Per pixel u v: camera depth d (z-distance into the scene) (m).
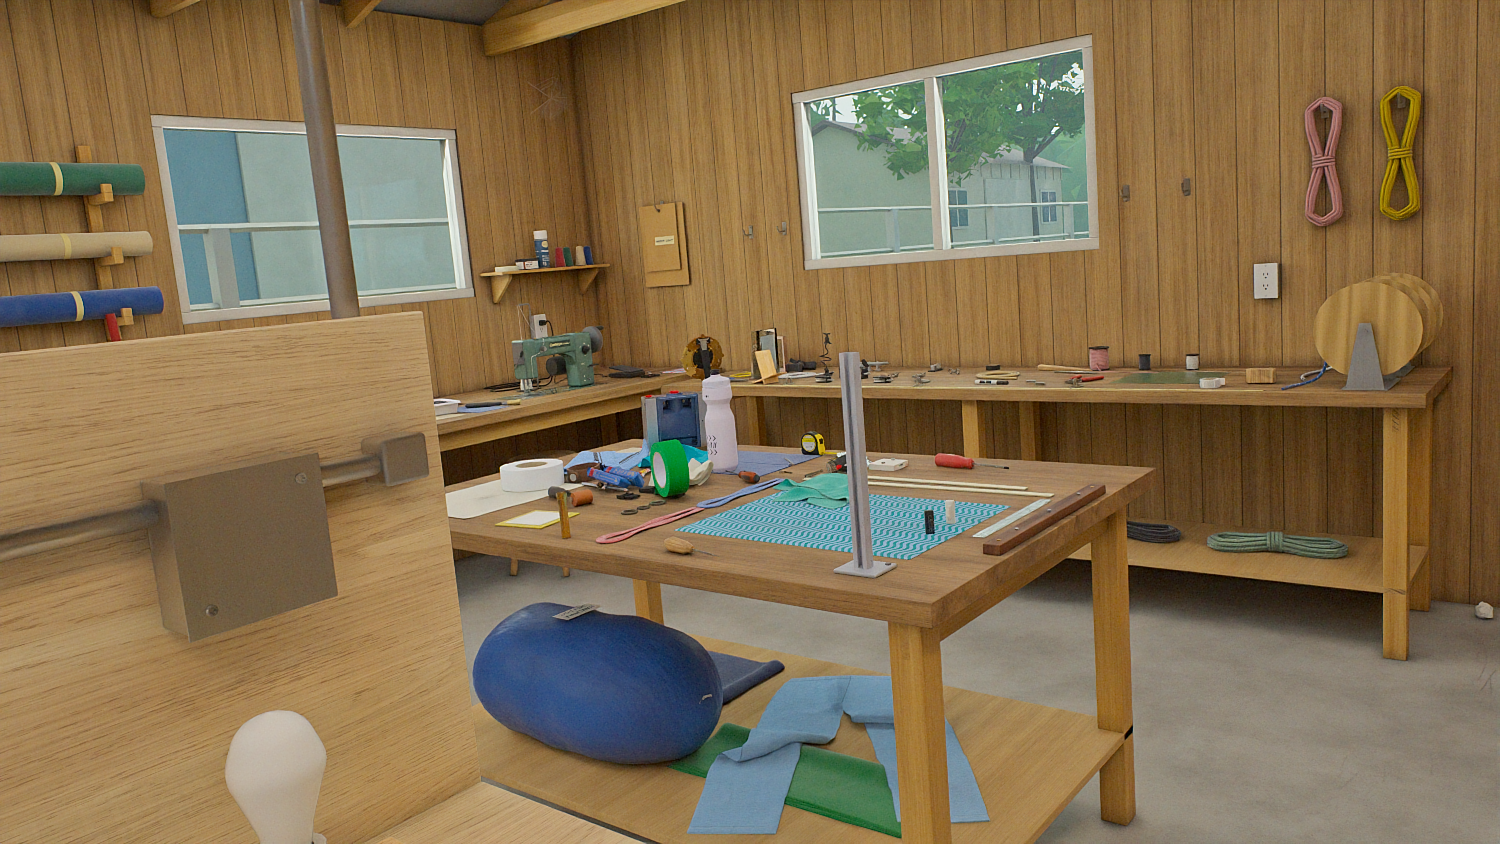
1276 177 3.718
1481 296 3.410
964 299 4.527
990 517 2.043
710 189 5.279
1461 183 3.395
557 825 0.833
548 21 4.967
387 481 0.811
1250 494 3.941
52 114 3.831
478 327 5.290
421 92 5.005
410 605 0.861
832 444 5.072
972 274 4.486
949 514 2.004
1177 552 3.662
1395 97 3.439
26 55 3.764
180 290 4.202
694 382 4.804
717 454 2.675
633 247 5.664
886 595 1.635
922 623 1.596
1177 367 3.966
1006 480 2.345
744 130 5.093
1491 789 2.439
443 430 4.118
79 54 3.893
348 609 0.818
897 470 2.545
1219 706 2.969
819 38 4.758
